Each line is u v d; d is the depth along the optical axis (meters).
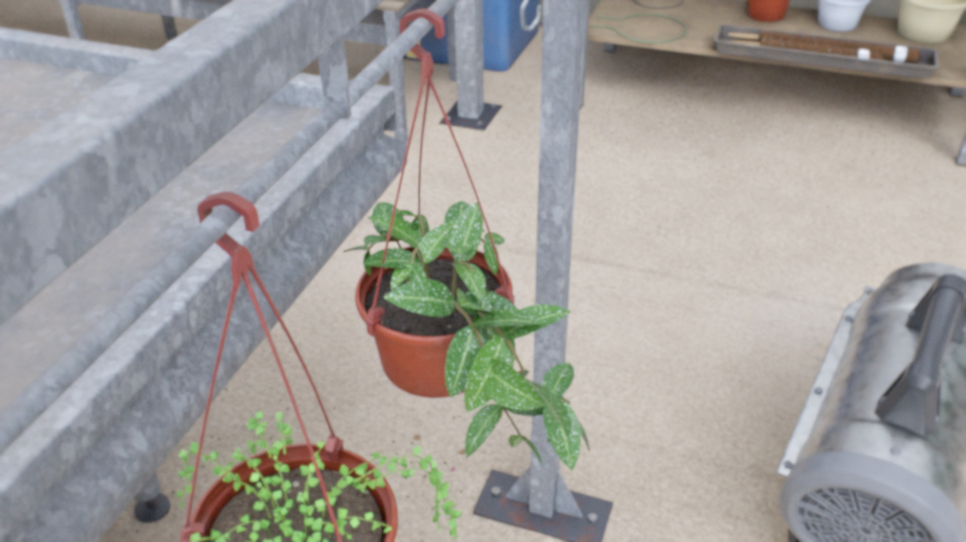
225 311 0.932
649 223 2.258
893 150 2.519
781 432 1.706
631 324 1.957
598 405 1.769
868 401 1.318
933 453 1.241
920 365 1.222
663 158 2.506
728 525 1.542
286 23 0.465
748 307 1.995
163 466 1.666
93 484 0.770
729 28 2.570
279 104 1.226
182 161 0.406
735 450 1.673
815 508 1.307
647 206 2.318
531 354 1.887
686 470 1.638
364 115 1.127
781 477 1.622
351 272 2.120
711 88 2.837
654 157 2.511
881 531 1.268
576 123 1.134
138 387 0.800
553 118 1.112
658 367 1.850
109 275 0.931
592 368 1.851
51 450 0.711
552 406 0.701
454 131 2.647
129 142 0.371
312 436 1.718
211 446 1.702
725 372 1.836
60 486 0.748
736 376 1.826
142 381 0.803
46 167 0.336
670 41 2.585
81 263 0.948
